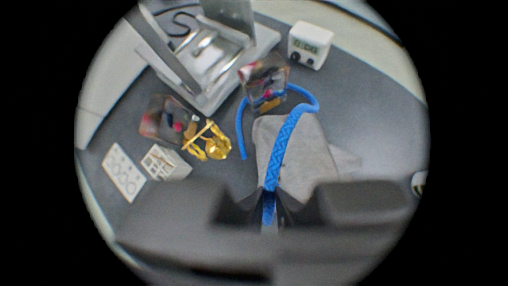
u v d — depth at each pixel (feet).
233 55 1.137
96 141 1.277
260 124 0.972
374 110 0.981
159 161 1.059
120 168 1.136
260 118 0.994
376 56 4.216
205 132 1.121
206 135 1.114
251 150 1.038
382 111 0.970
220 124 1.119
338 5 4.675
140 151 1.167
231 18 1.002
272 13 5.205
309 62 1.059
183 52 1.228
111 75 1.133
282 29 1.260
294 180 0.876
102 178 1.167
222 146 1.059
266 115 0.997
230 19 1.018
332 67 1.104
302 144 0.916
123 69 1.192
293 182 0.873
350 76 1.066
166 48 0.544
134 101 1.308
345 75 1.073
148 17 1.085
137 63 1.264
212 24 1.061
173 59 0.597
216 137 1.082
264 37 1.141
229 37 1.046
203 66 1.153
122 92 1.305
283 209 0.265
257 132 0.966
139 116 1.254
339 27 4.660
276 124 0.970
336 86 1.062
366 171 0.899
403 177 0.849
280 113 1.073
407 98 0.962
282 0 5.335
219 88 1.081
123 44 1.065
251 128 1.077
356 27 4.578
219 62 1.140
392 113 0.956
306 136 0.972
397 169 0.868
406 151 0.883
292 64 1.157
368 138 0.944
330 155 0.924
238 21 0.985
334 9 4.900
